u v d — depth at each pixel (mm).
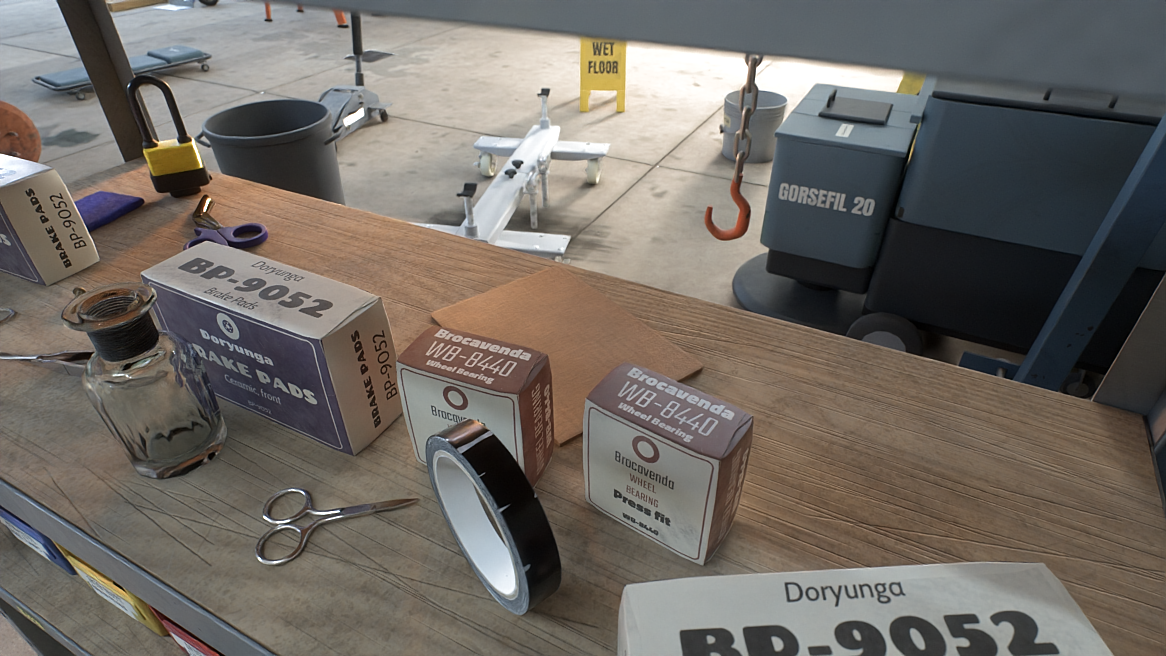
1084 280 1279
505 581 377
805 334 593
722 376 547
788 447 482
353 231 762
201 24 5921
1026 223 1570
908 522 428
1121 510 434
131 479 463
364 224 776
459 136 3544
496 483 324
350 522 431
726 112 3170
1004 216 1584
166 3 6765
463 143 3459
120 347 412
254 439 493
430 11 102
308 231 763
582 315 614
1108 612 376
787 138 1718
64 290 664
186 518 435
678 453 363
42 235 652
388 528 427
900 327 1794
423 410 434
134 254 723
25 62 4889
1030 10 69
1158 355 484
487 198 2437
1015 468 464
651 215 2762
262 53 5046
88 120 3810
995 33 71
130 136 940
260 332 443
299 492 449
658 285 2319
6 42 5417
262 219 789
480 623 374
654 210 2799
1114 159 1427
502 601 373
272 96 4155
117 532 427
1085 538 417
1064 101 1450
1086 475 458
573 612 379
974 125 1516
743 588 275
